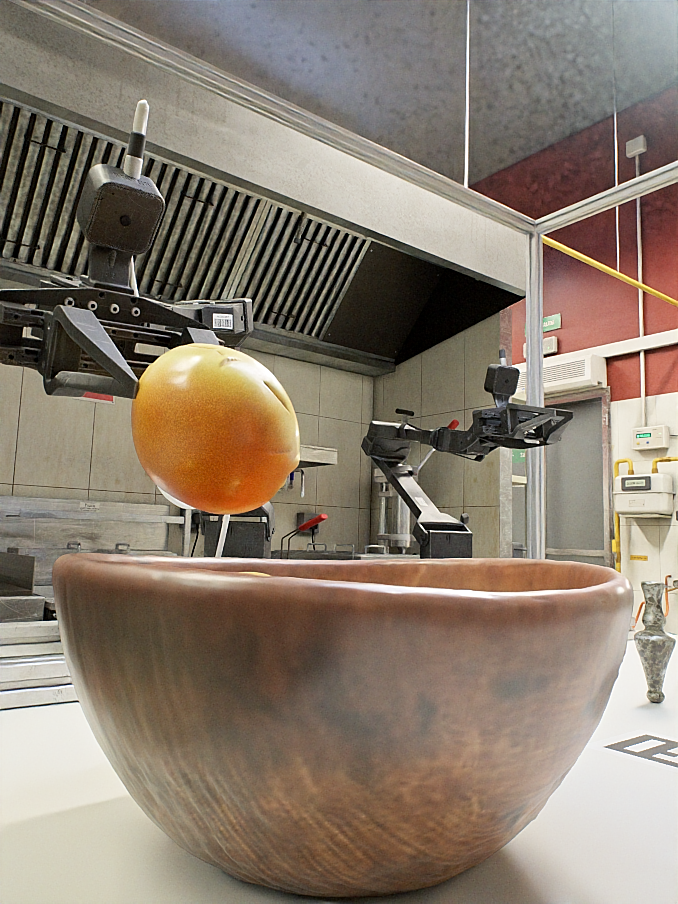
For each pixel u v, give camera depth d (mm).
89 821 395
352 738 258
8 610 1602
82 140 2065
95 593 285
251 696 257
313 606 251
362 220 2095
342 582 257
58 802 422
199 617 259
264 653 254
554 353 4886
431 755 264
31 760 497
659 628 751
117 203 449
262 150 1885
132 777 308
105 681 289
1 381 2280
